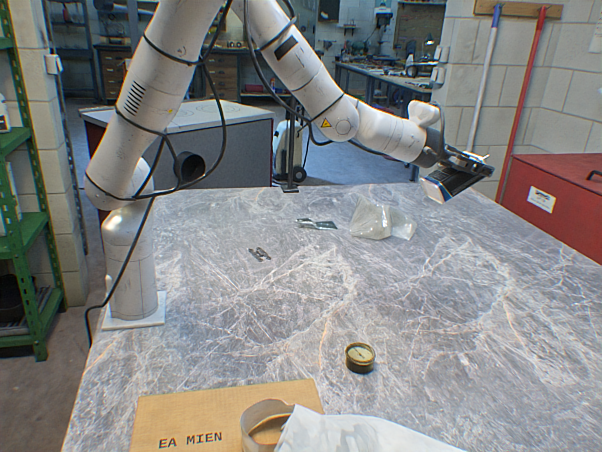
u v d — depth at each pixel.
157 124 0.737
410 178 4.396
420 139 0.829
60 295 2.169
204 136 2.413
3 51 1.775
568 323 1.013
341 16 7.913
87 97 7.573
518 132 2.426
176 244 1.268
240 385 0.794
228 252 1.239
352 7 7.892
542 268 1.242
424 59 8.071
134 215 0.879
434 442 0.697
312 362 0.856
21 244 1.714
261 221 1.440
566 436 0.729
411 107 0.866
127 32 7.283
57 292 2.181
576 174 1.633
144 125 0.730
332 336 0.929
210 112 2.632
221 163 2.556
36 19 1.785
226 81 7.362
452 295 1.094
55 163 1.985
